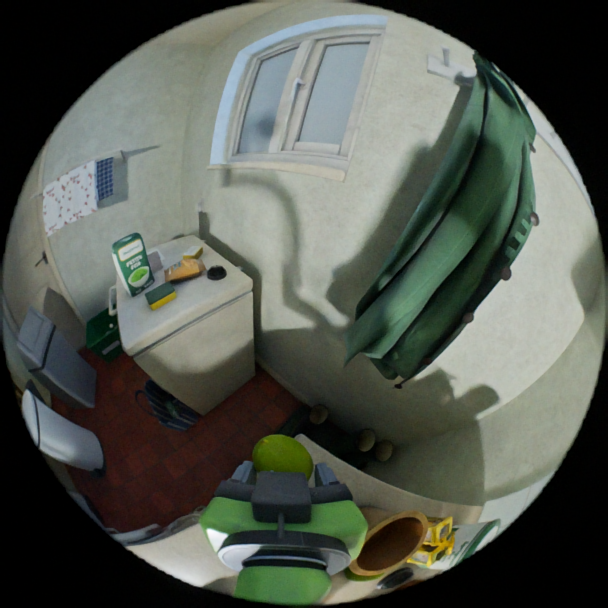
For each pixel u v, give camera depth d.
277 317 0.772
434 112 0.119
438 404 0.408
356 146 0.274
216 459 0.615
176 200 0.988
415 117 0.154
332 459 0.183
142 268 0.383
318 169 0.343
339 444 0.753
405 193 0.272
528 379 0.144
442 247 0.150
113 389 0.605
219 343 0.606
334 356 0.643
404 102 0.141
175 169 0.804
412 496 0.113
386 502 0.115
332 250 0.455
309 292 0.580
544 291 0.100
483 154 0.063
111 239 0.658
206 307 0.465
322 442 0.842
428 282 0.173
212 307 0.486
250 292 0.616
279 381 1.100
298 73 0.227
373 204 0.329
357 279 0.446
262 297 0.779
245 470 0.095
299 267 0.558
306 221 0.462
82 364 0.431
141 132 0.358
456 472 0.198
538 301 0.119
